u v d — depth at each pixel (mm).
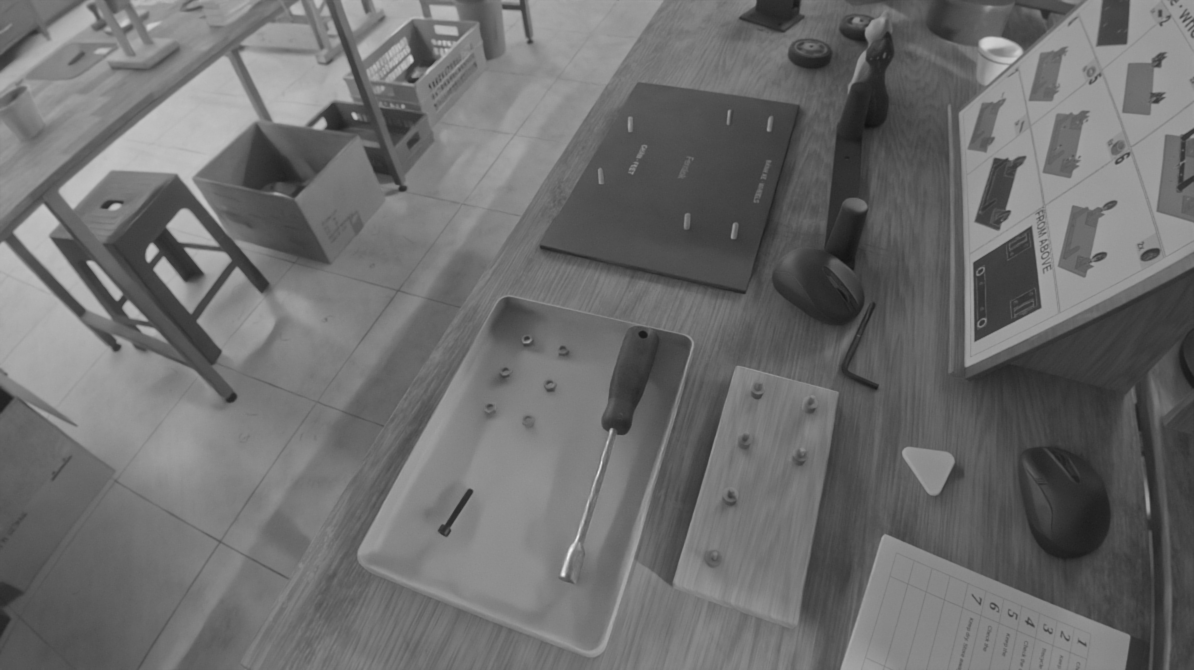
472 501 490
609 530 465
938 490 457
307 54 2796
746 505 456
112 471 1438
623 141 770
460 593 445
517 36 2685
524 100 2339
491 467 507
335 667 419
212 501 1381
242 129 2422
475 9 2370
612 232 667
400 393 1532
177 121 2540
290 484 1396
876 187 686
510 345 586
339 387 1559
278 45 2762
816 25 939
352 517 491
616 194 707
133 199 1419
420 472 509
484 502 488
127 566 1288
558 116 2249
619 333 581
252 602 1225
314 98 2514
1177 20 431
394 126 2231
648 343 536
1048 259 480
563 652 416
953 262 584
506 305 610
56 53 1342
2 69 3404
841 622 410
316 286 1799
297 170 2082
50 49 3432
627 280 629
